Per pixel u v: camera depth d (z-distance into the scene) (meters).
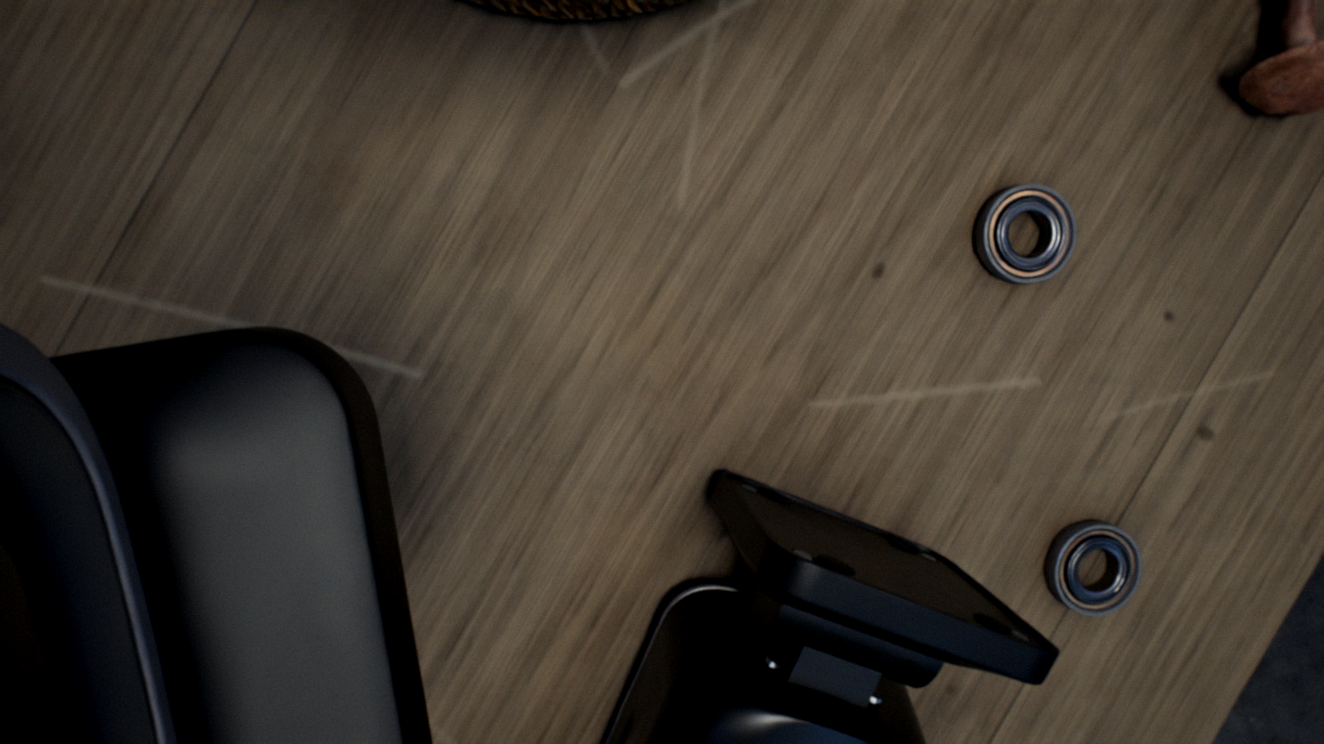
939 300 0.336
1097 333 0.346
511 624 0.325
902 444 0.340
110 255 0.295
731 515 0.292
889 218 0.330
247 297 0.302
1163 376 0.352
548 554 0.325
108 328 0.297
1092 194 0.341
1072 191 0.339
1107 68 0.337
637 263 0.319
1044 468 0.349
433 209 0.308
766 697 0.278
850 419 0.336
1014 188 0.327
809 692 0.286
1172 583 0.361
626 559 0.329
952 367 0.339
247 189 0.299
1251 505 0.363
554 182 0.313
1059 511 0.351
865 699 0.291
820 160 0.325
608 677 0.332
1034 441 0.347
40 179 0.290
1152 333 0.350
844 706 0.288
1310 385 0.361
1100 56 0.336
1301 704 1.240
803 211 0.326
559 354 0.319
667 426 0.326
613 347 0.321
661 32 0.313
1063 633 0.357
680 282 0.322
